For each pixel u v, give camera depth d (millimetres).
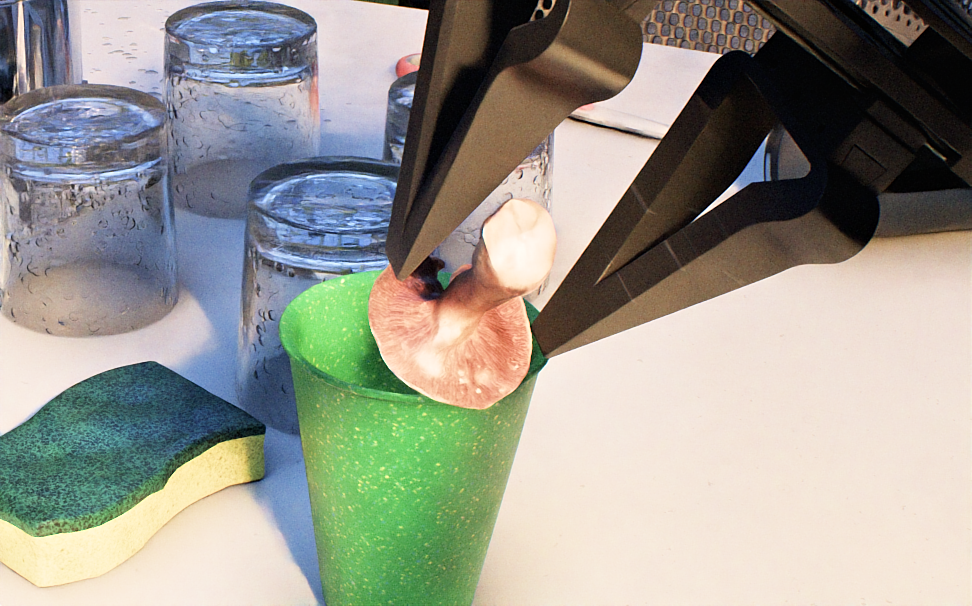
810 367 737
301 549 641
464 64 358
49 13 851
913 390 715
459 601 582
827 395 716
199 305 811
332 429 550
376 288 394
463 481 547
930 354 742
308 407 557
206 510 666
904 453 673
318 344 589
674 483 665
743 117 383
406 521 555
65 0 859
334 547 578
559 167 935
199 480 666
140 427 670
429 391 384
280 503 668
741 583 606
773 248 363
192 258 853
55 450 659
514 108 335
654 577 613
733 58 382
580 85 324
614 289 382
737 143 385
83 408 682
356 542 568
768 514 642
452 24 354
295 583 623
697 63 1073
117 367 710
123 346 780
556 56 317
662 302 377
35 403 740
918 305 782
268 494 673
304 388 555
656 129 961
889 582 599
